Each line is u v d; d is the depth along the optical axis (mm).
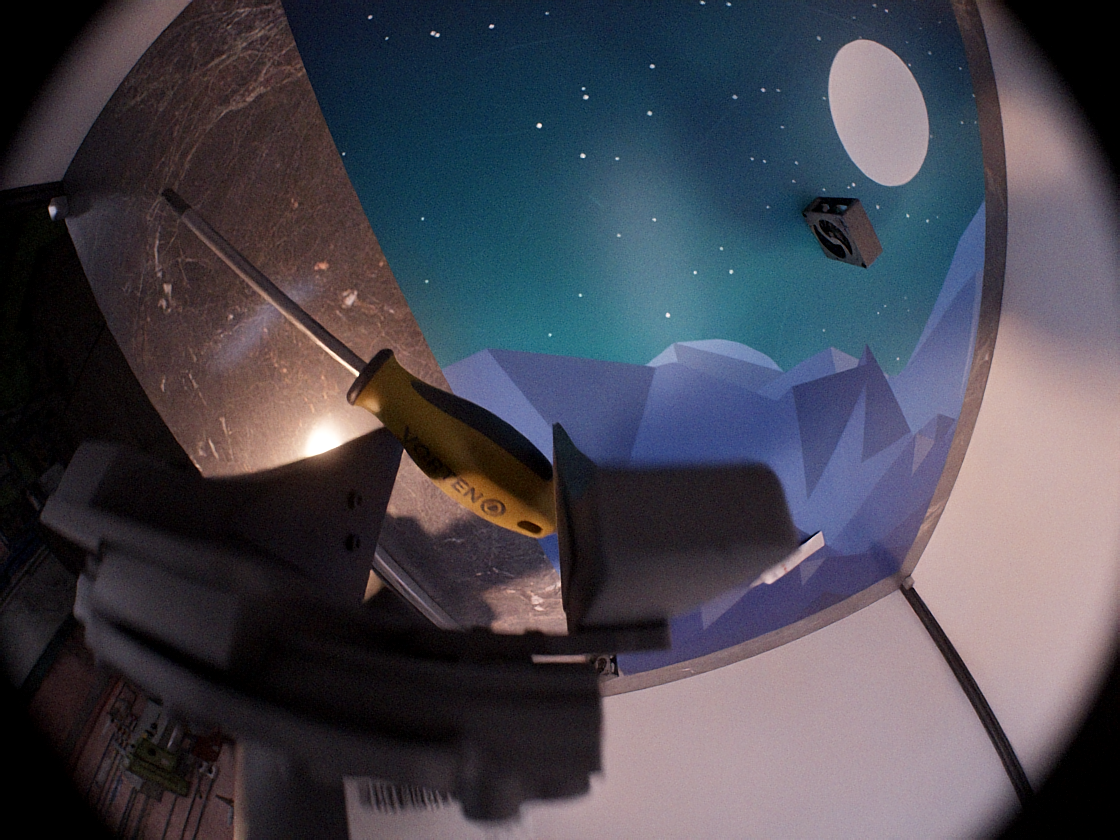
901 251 218
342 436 291
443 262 227
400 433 125
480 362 263
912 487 364
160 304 216
